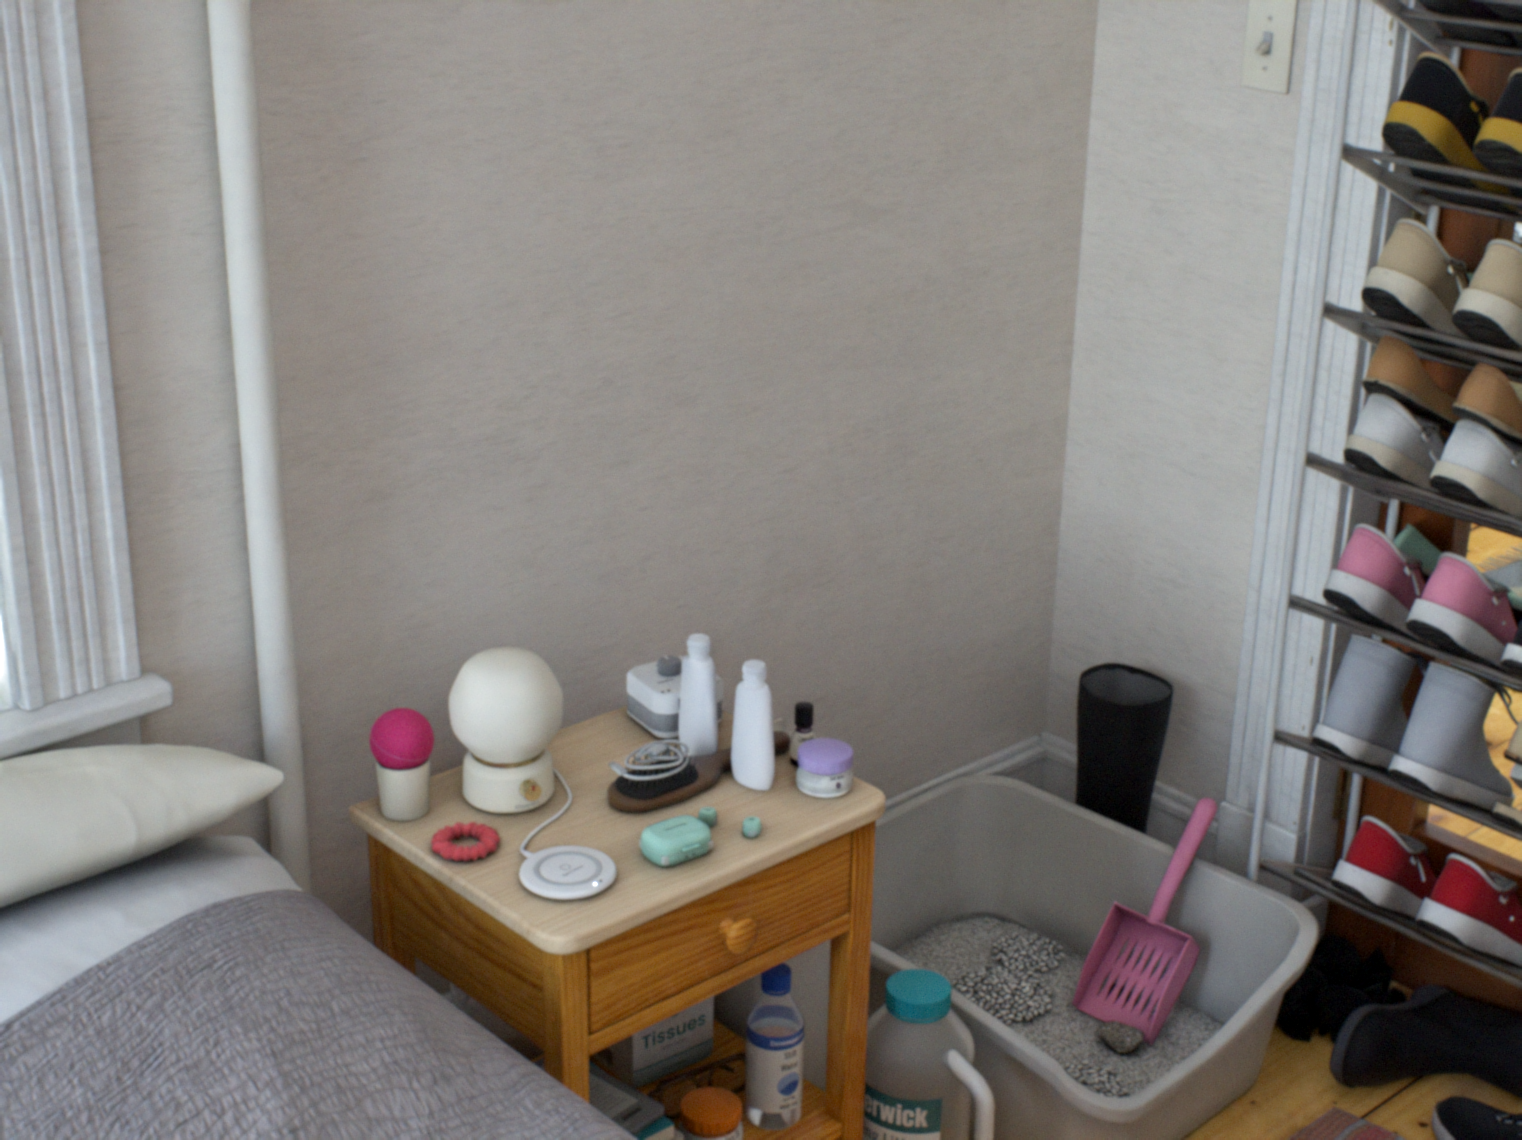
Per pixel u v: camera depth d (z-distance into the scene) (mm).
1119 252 2968
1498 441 2467
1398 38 2567
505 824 2242
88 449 2087
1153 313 2951
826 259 2694
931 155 2765
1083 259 3017
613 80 2396
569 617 2583
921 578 2995
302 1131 1766
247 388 2149
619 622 2640
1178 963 2796
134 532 2164
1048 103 2884
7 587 2078
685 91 2468
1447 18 2439
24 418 2034
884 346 2810
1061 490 3147
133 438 2133
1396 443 2544
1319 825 2983
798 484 2778
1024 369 3011
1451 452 2470
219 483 2212
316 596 2332
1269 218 2778
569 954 2071
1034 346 3011
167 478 2171
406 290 2295
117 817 1975
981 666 3142
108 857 1976
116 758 2006
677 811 2273
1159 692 3038
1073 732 3251
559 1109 1883
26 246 1986
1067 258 3003
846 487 2840
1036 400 3049
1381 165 2621
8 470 2032
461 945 2211
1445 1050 2777
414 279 2298
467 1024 1996
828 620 2892
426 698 2474
